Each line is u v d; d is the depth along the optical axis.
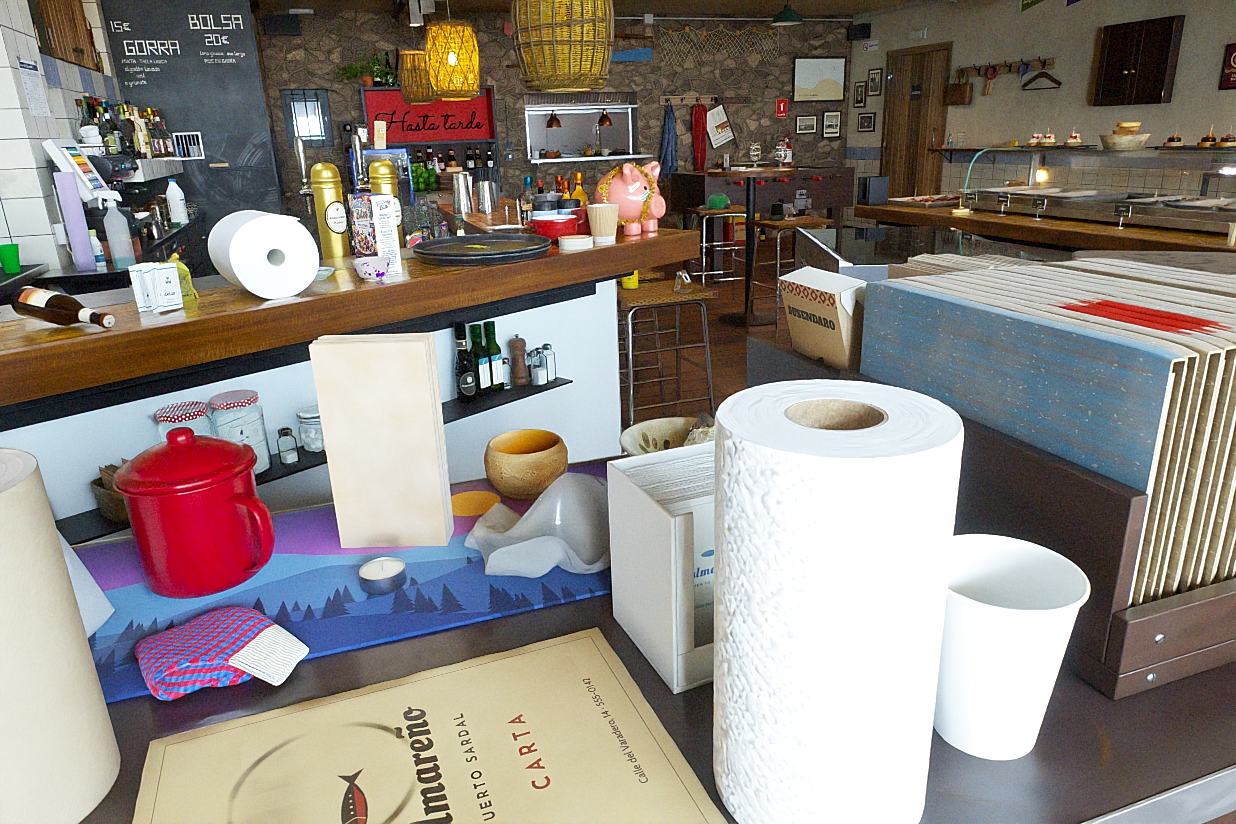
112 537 1.726
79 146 3.905
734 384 4.459
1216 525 0.548
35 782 0.440
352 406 0.714
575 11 2.259
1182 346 0.501
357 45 8.125
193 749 0.509
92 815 0.469
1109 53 6.654
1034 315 0.588
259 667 0.570
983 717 0.475
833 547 0.364
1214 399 0.509
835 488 0.355
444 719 0.527
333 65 8.105
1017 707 0.467
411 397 0.710
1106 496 0.514
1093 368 0.527
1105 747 0.491
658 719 0.522
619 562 0.609
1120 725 0.509
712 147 9.674
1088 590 0.454
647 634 0.579
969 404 0.637
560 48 2.289
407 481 0.736
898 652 0.384
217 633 0.599
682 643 0.541
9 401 1.447
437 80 4.132
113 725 0.542
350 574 0.713
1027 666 0.454
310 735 0.517
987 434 0.604
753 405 0.422
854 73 9.914
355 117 8.306
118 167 4.000
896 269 0.884
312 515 0.828
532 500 0.842
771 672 0.399
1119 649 0.520
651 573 0.554
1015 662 0.453
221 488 0.667
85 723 0.467
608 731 0.511
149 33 5.669
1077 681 0.550
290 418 1.967
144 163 4.614
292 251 1.844
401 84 5.554
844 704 0.389
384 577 0.679
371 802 0.463
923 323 0.674
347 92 8.216
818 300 0.799
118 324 1.636
